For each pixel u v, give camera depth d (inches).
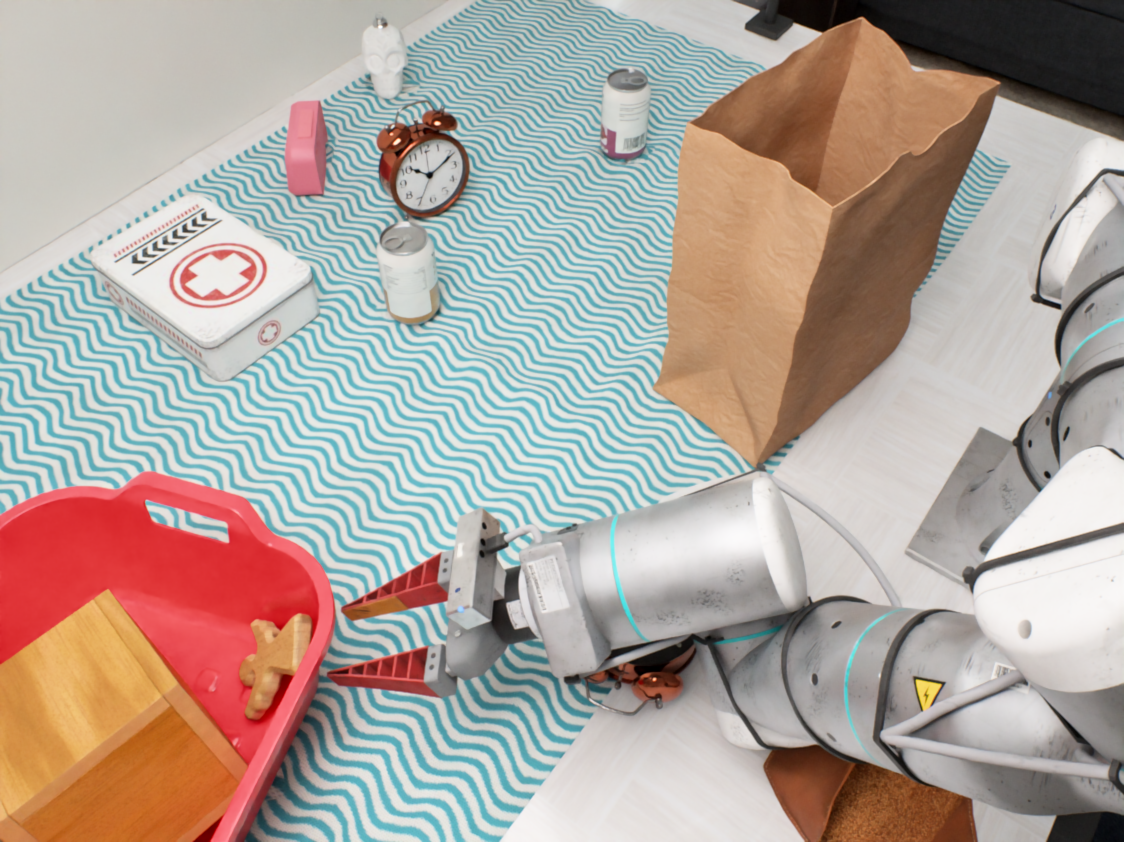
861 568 37.85
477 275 48.09
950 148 33.61
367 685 31.04
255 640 35.37
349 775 32.58
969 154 36.03
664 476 40.48
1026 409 43.05
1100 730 16.44
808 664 25.54
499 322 45.99
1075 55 103.79
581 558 27.76
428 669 29.35
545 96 58.01
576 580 27.07
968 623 21.87
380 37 55.55
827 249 31.21
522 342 45.25
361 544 38.26
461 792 32.26
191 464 40.63
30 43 43.69
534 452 41.21
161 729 27.08
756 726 29.78
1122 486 16.75
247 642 35.34
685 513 27.13
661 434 41.90
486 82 58.89
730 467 40.82
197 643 35.30
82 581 35.39
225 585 34.18
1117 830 59.34
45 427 41.78
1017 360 44.91
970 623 21.83
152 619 35.88
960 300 47.38
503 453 41.16
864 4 113.81
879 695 22.36
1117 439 18.56
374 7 59.90
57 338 45.10
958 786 21.04
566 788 32.42
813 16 85.29
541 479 40.33
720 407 41.41
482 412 42.57
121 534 34.06
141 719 26.51
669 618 27.00
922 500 39.91
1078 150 28.05
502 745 33.27
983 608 17.27
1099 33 101.07
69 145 47.64
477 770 32.73
